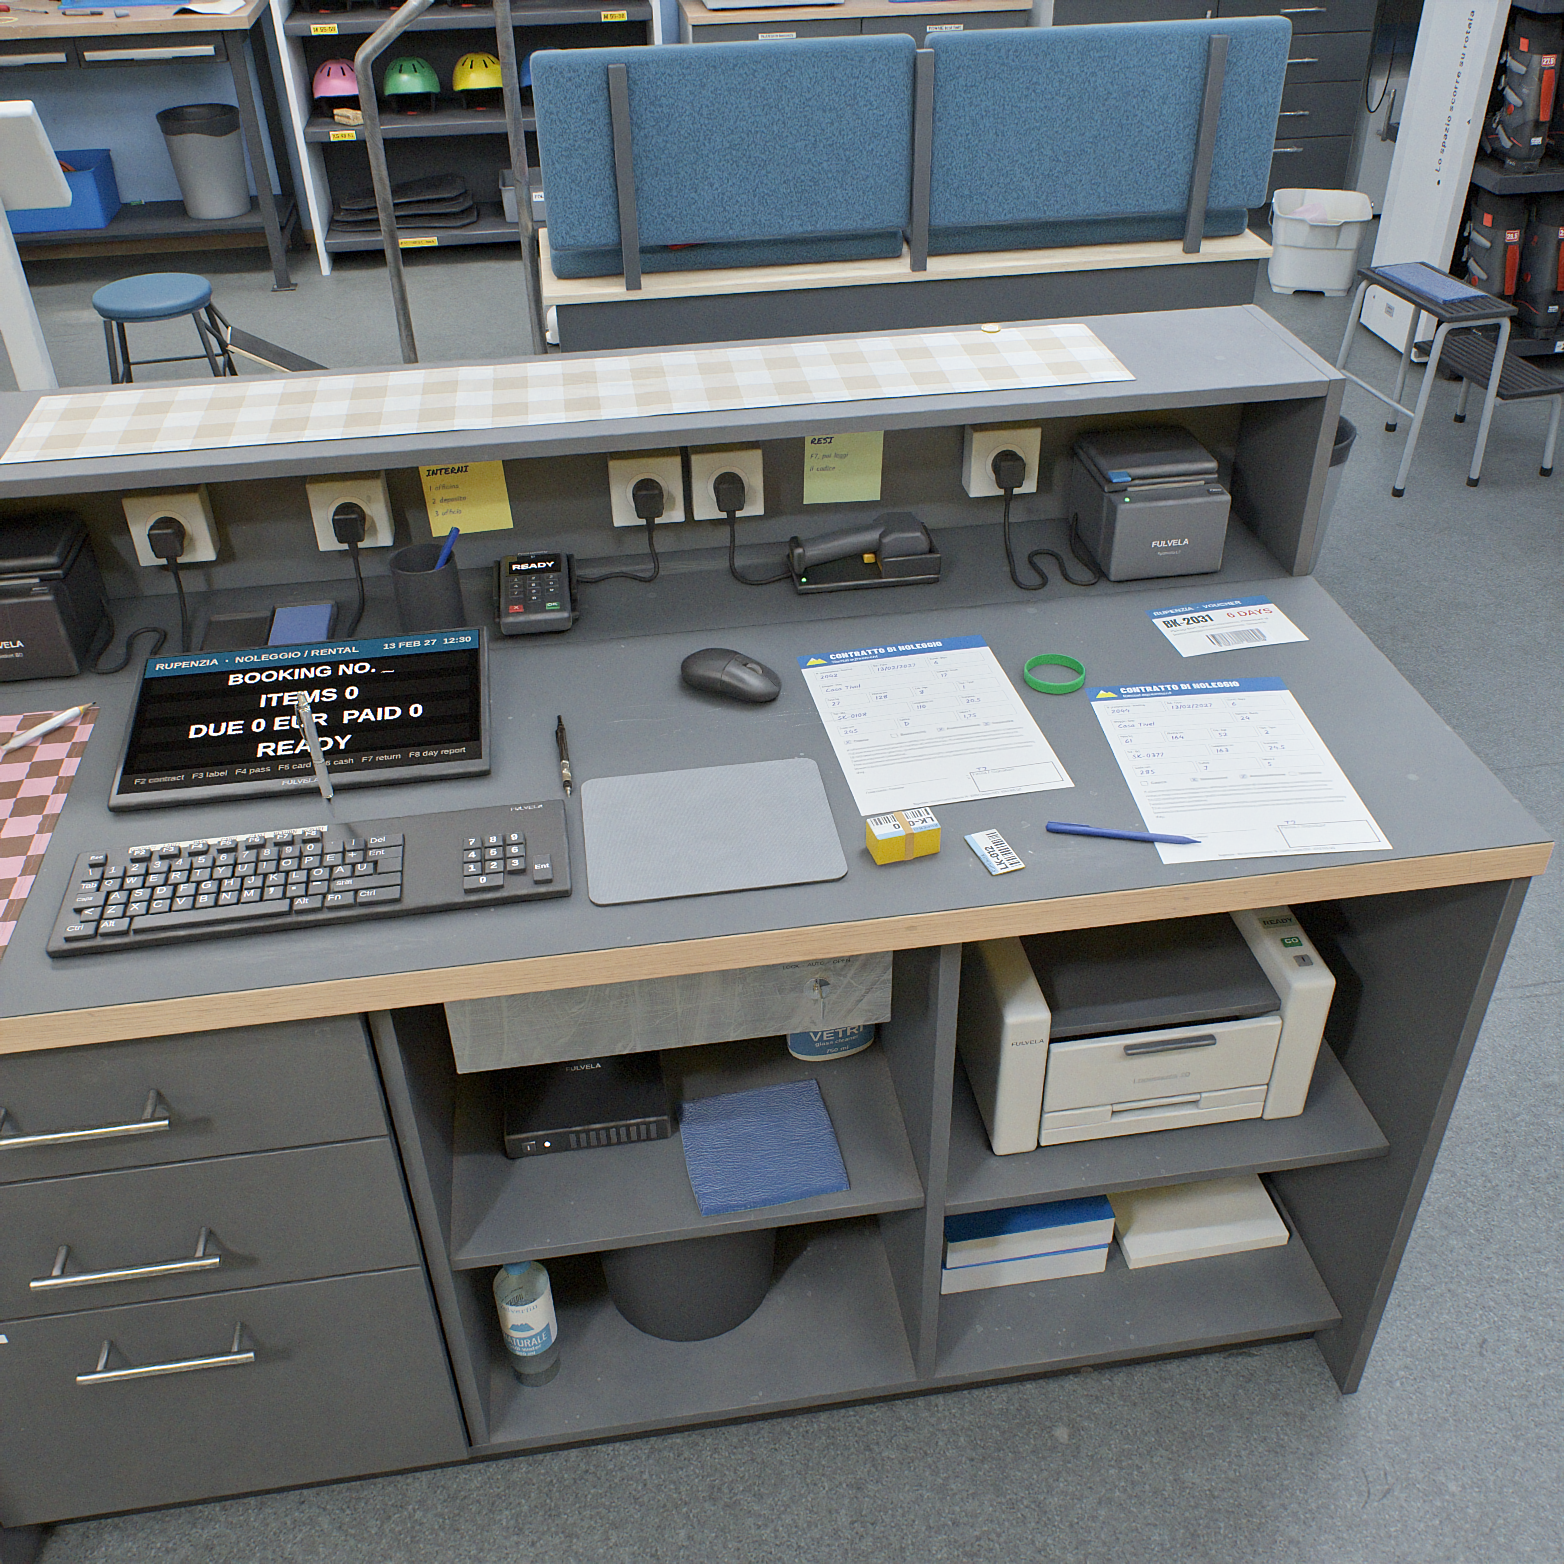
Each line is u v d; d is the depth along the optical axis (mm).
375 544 1776
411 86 5411
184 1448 1646
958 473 1882
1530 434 4274
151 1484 1674
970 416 1625
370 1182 1455
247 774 1477
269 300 5422
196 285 4295
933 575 1794
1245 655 1659
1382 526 3829
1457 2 4282
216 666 1591
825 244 2984
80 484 1523
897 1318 1882
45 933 1319
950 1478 1818
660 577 1829
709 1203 1625
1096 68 2809
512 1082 1724
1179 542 1770
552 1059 1394
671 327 2960
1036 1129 1678
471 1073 1791
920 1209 1671
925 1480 1816
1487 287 4440
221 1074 1349
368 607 1782
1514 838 1391
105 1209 1422
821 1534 1765
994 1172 1684
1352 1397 1894
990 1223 1871
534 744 1543
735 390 1663
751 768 1495
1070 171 2909
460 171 5902
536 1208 1630
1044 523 1928
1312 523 1765
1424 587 3569
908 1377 1816
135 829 1439
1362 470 4101
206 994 1255
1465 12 4250
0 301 2807
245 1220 1459
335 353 4972
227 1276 1500
